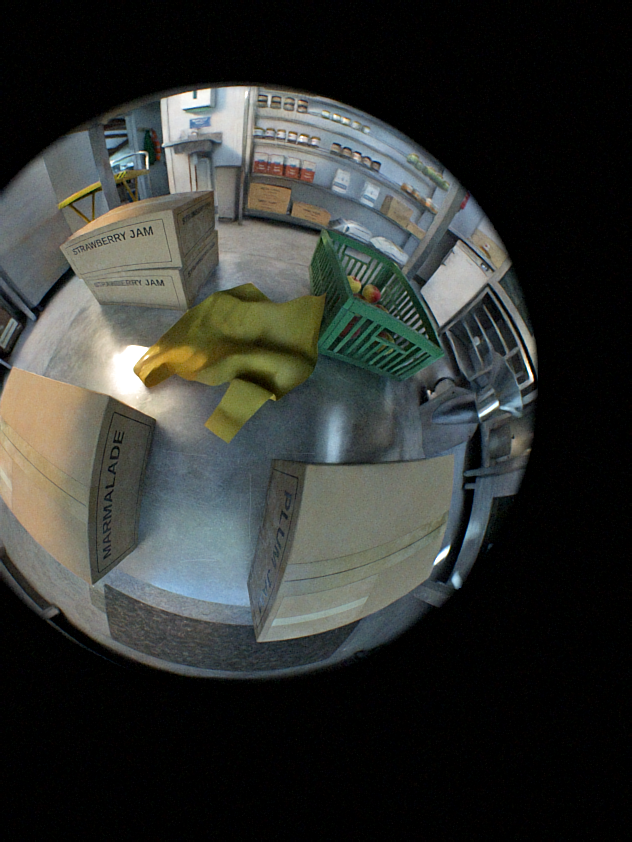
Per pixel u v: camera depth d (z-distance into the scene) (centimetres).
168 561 20.0
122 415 19.5
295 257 92.3
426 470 13.3
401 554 8.7
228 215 110.9
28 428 13.7
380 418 31.4
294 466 17.6
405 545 9.2
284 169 66.9
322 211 87.6
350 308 23.0
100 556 10.7
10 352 61.5
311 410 32.0
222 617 24.0
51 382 16.7
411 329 20.3
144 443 26.0
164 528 22.8
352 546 10.8
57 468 12.5
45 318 72.0
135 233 21.2
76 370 33.6
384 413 31.9
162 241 23.4
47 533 8.4
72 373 33.3
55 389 16.3
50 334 65.9
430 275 97.4
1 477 9.0
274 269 49.2
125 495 19.7
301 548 11.3
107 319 39.8
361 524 11.8
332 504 13.0
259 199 91.7
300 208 90.6
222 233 104.3
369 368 34.7
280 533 15.2
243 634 18.5
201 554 21.2
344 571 9.4
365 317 23.3
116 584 25.7
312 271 45.7
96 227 18.7
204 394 32.6
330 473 14.2
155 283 32.7
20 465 11.2
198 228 29.3
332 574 9.4
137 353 35.6
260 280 46.2
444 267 56.4
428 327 23.7
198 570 19.6
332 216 104.4
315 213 90.7
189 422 30.5
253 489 26.4
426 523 9.8
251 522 24.1
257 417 31.2
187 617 22.7
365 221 92.8
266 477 27.3
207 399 32.2
